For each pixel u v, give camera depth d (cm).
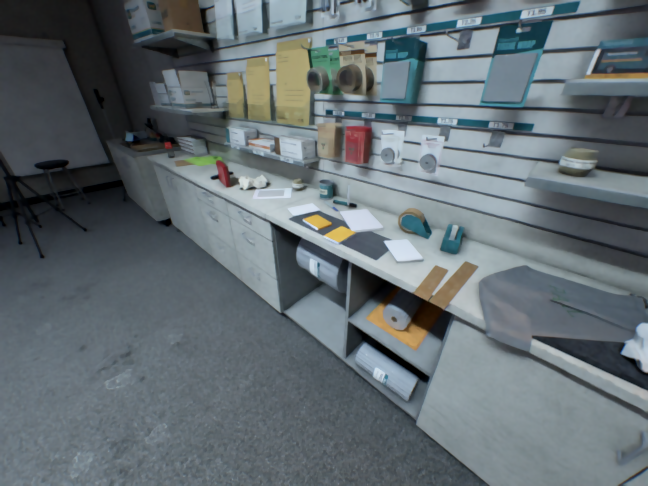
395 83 96.1
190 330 172.4
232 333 170.3
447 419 99.7
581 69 71.9
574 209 83.7
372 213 132.8
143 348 160.4
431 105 102.5
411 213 109.8
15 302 194.9
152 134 316.7
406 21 96.8
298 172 171.5
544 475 79.3
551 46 74.2
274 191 160.7
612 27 65.8
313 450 115.2
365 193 139.7
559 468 75.0
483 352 78.2
